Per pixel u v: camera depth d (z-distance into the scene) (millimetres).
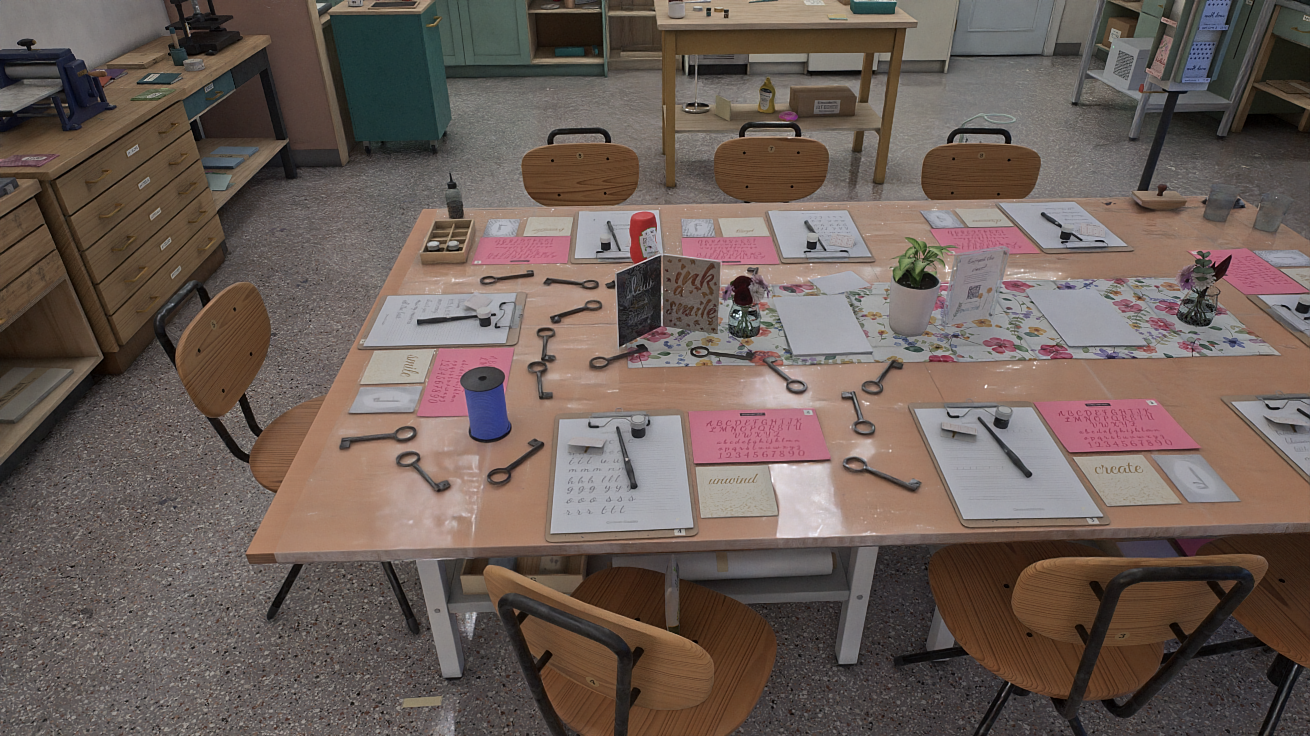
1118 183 4722
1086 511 1389
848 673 2030
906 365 1769
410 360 1783
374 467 1494
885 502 1417
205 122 4806
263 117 4803
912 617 2171
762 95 4788
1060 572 1288
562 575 1861
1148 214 2435
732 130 4579
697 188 4666
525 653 1241
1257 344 1834
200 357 1814
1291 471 1482
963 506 1400
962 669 2039
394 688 1997
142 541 2402
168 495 2564
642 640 1169
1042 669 1525
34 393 2802
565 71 6665
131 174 3143
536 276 2112
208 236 3699
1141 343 1826
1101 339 1841
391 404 1652
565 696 1473
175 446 2763
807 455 1516
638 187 4680
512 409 1640
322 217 4336
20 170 2691
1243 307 1975
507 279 2099
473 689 1994
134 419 2887
